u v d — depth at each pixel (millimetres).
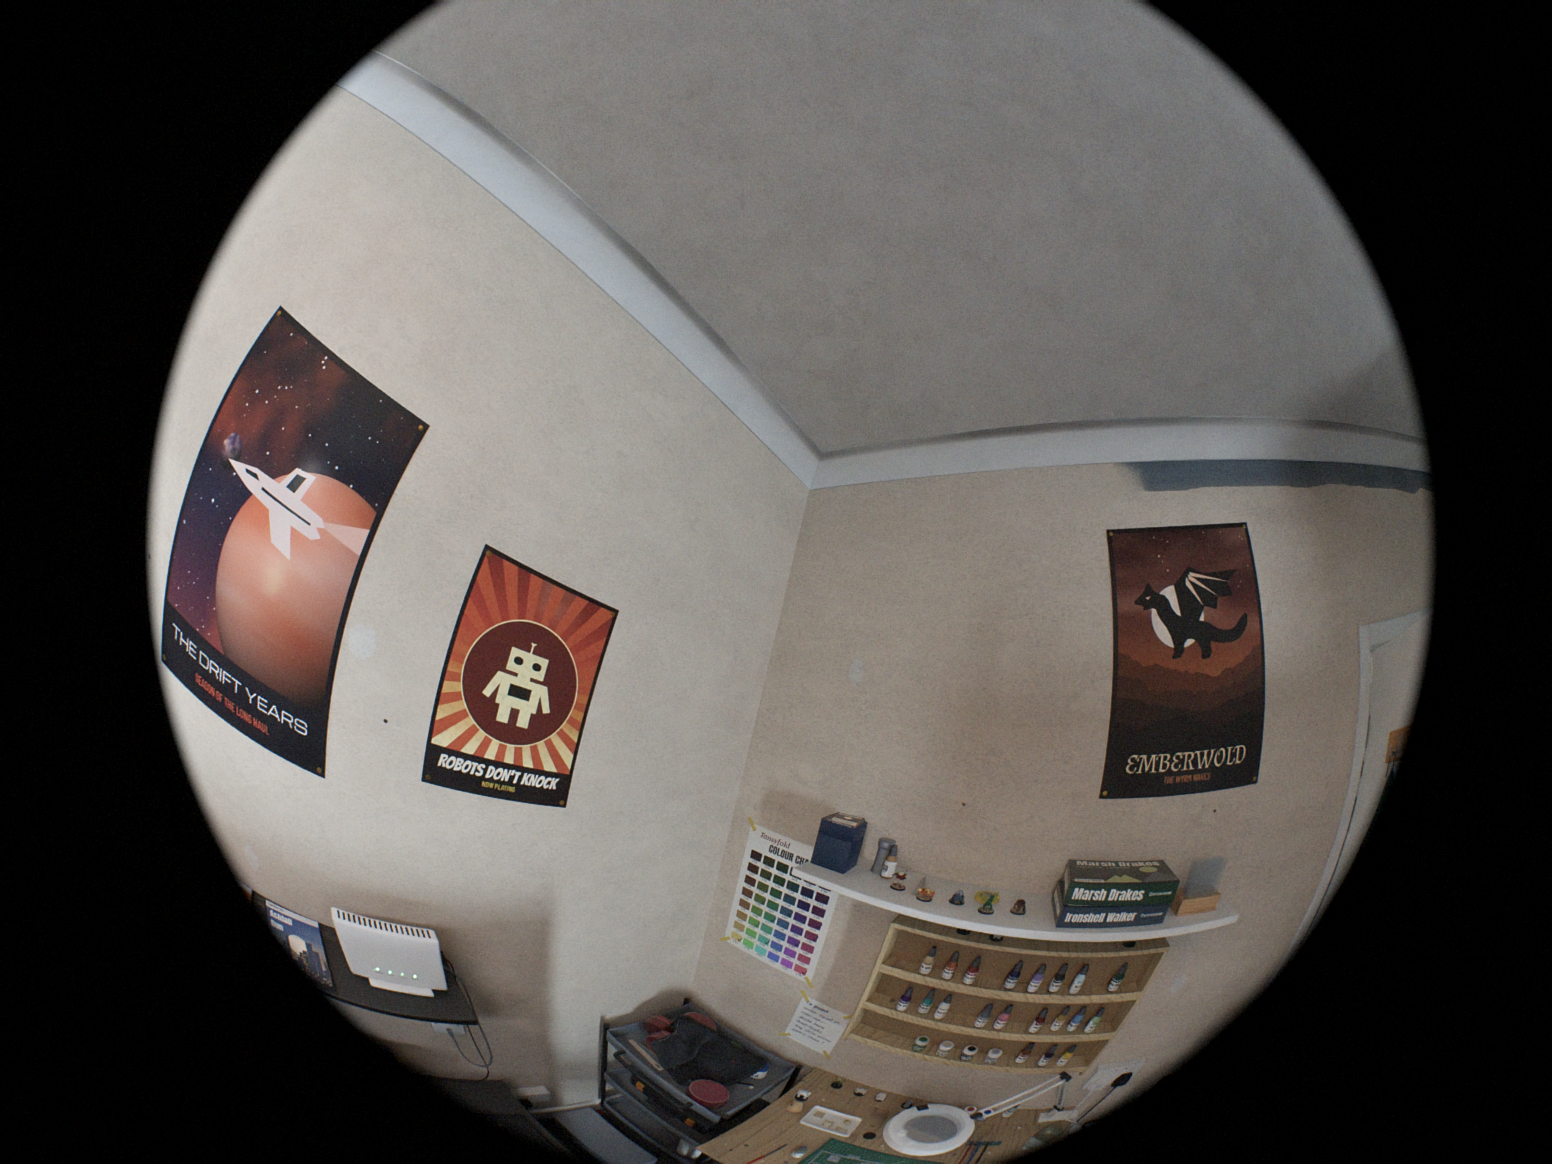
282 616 214
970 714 776
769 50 258
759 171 480
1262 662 395
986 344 717
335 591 304
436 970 169
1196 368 503
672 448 866
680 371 880
